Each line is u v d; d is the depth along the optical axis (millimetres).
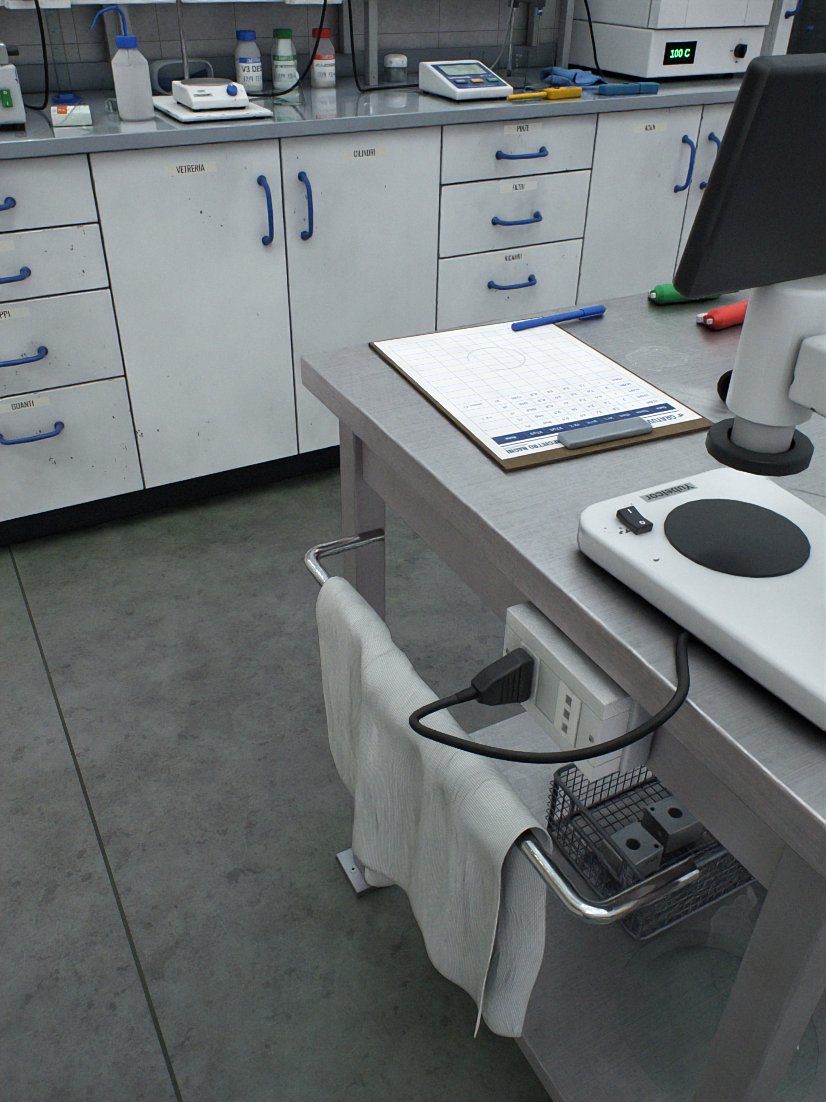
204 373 2143
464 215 2261
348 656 916
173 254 1973
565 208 2392
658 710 582
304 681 1814
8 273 1837
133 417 2117
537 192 2327
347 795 1576
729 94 2432
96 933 1353
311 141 1992
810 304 530
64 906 1390
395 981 1298
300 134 1952
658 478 781
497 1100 1168
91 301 1940
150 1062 1200
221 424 2230
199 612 1993
